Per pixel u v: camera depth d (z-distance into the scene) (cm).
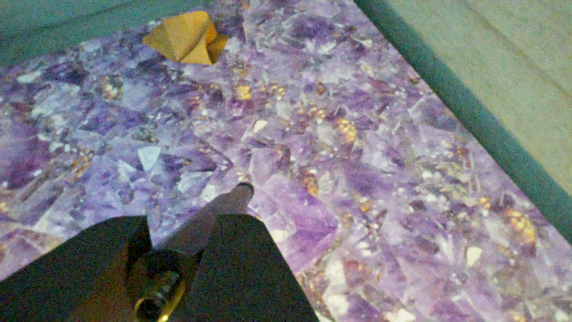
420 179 41.1
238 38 55.4
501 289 34.4
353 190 40.7
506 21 40.6
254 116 47.1
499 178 40.6
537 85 40.9
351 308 34.2
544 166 43.5
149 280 8.7
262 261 8.0
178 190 41.9
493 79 46.5
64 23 73.9
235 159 43.8
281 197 40.7
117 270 8.3
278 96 48.8
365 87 48.8
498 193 39.7
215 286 7.2
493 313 33.3
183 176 42.8
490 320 33.1
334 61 51.8
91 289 7.2
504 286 34.5
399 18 60.8
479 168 41.4
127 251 8.8
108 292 7.8
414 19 57.3
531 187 46.3
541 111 41.5
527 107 43.1
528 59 40.9
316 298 34.8
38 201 42.0
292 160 43.3
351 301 34.5
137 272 8.6
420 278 35.3
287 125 46.1
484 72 47.5
